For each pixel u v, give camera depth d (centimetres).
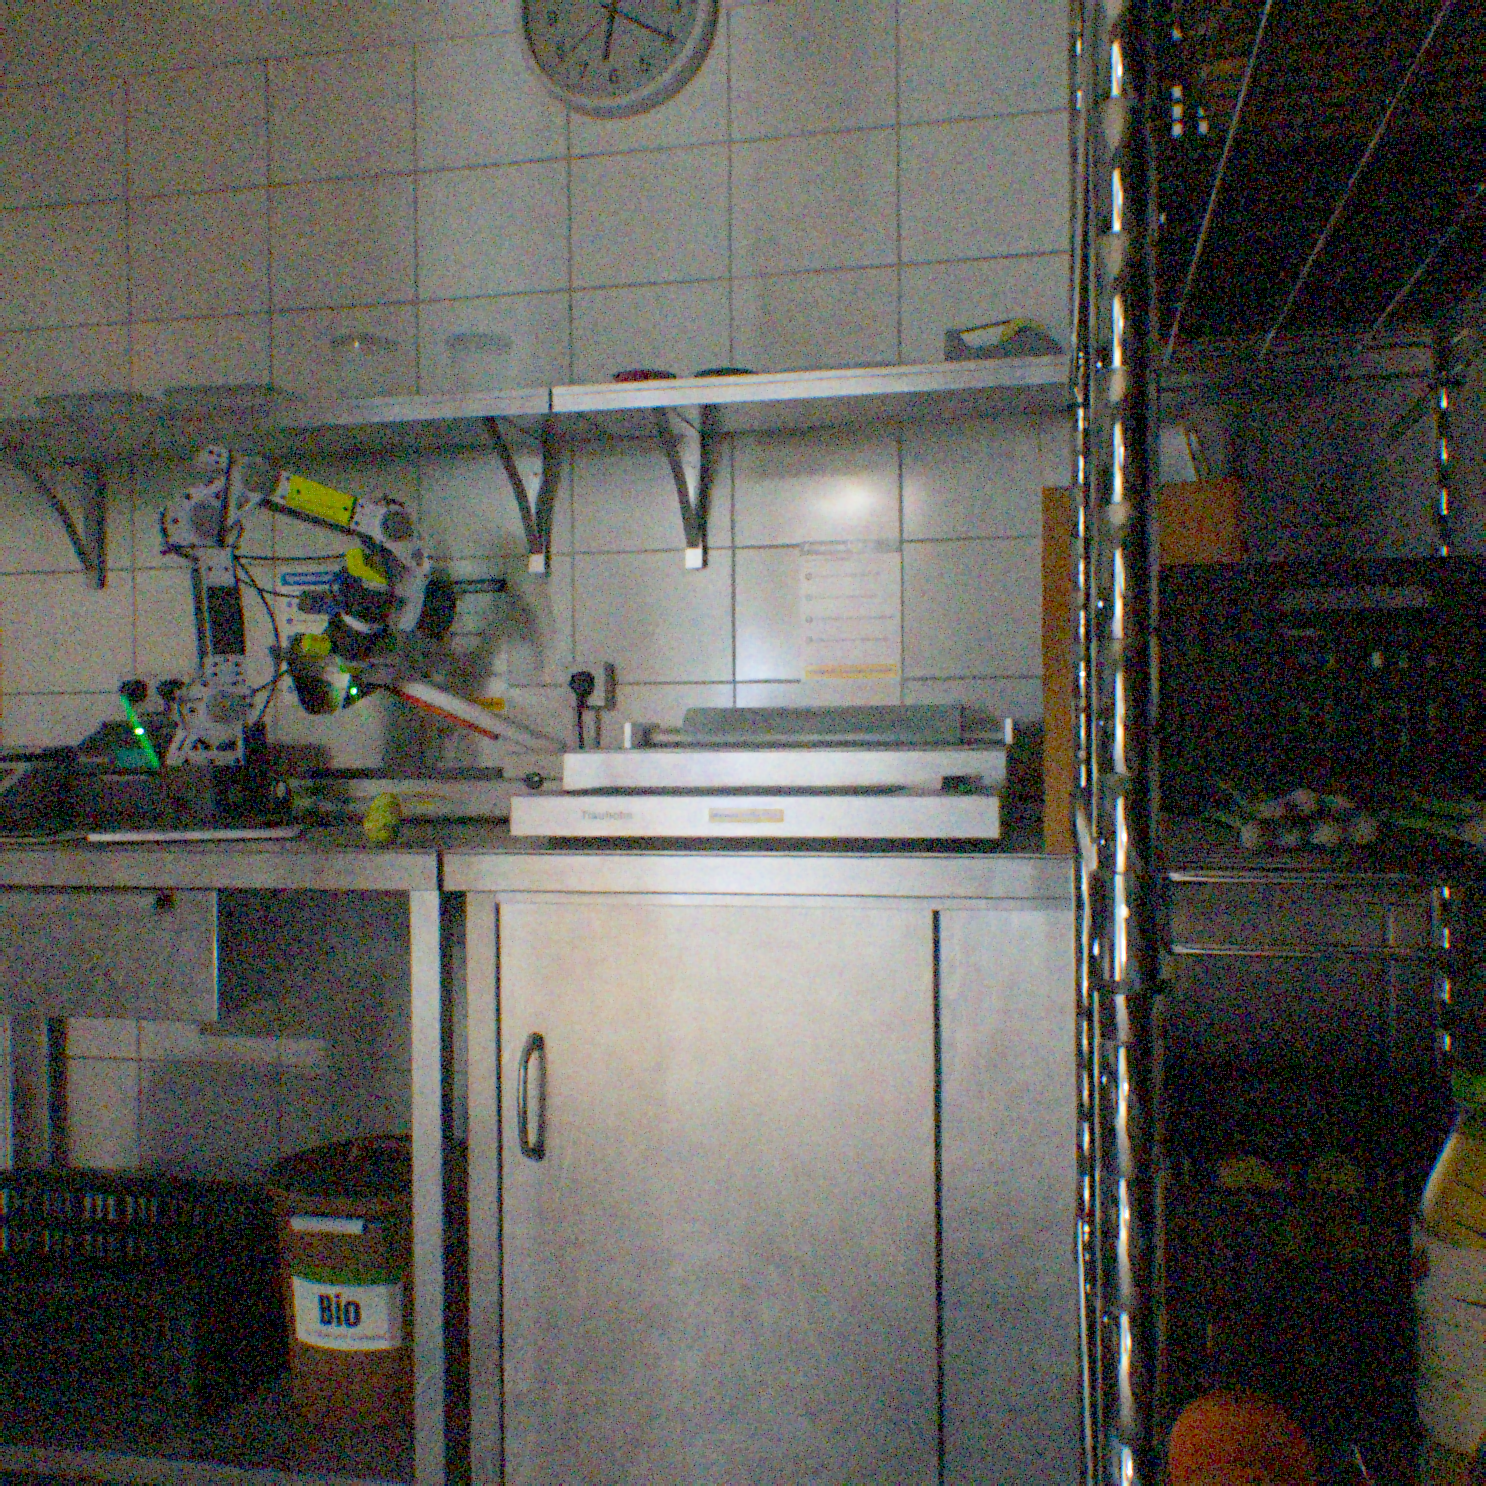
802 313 216.7
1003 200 210.4
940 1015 152.2
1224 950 54.8
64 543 242.9
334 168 232.1
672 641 221.3
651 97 217.7
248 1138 236.9
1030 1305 150.6
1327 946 54.1
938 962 152.2
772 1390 154.1
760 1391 154.4
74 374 242.2
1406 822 76.1
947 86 211.9
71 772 205.4
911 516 213.6
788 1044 153.4
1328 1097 144.4
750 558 218.7
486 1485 160.5
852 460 215.3
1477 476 136.7
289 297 234.0
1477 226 106.6
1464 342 131.9
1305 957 54.3
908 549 213.7
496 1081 159.9
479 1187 160.4
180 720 182.5
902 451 213.8
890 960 151.1
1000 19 210.3
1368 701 93.5
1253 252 107.3
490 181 226.7
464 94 227.5
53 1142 244.3
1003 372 181.0
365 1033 232.4
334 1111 233.7
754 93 217.9
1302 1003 144.8
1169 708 96.1
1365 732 93.6
